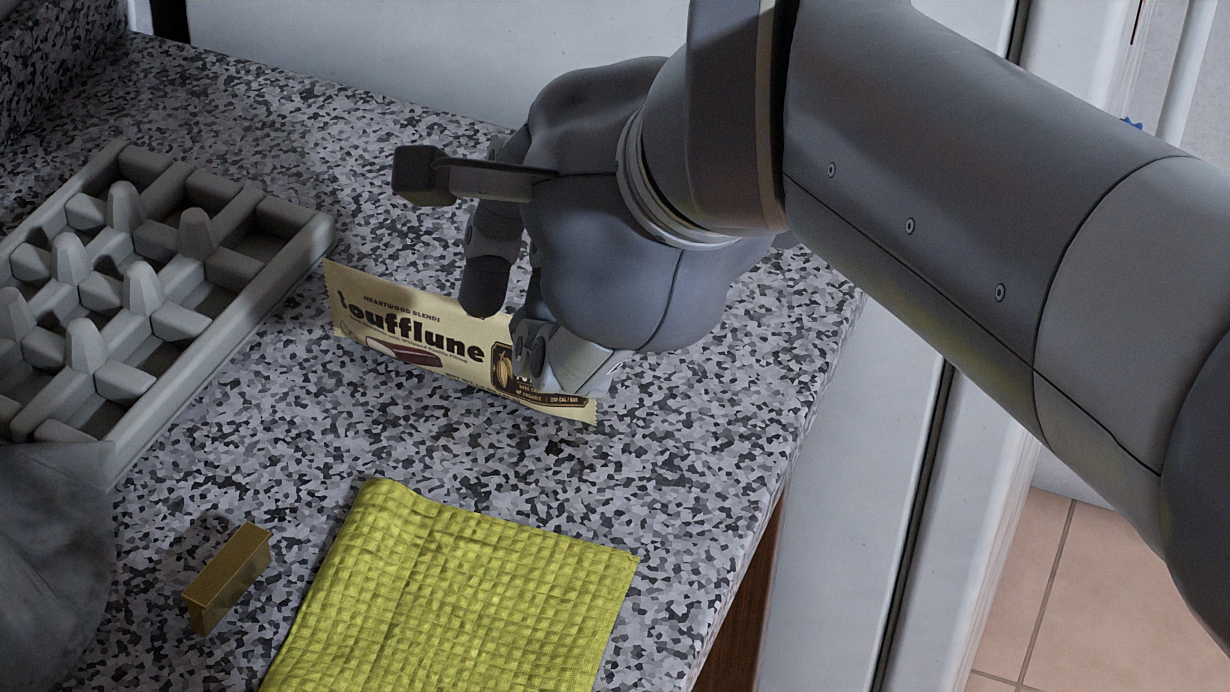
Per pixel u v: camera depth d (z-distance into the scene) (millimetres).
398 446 993
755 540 973
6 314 1001
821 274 1102
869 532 1336
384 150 1173
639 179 658
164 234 1077
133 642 893
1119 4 997
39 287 1065
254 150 1170
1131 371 364
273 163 1161
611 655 899
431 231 1119
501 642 899
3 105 1148
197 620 891
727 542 952
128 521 948
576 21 1145
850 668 1442
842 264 506
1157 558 2133
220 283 1069
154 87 1216
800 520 1356
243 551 904
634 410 1017
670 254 688
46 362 1010
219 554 902
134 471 973
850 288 1094
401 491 955
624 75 716
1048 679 2006
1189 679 2008
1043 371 397
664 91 614
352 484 972
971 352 434
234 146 1173
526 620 909
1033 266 404
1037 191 416
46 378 1016
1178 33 1755
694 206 586
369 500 949
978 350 428
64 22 1186
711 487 979
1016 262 410
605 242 697
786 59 558
